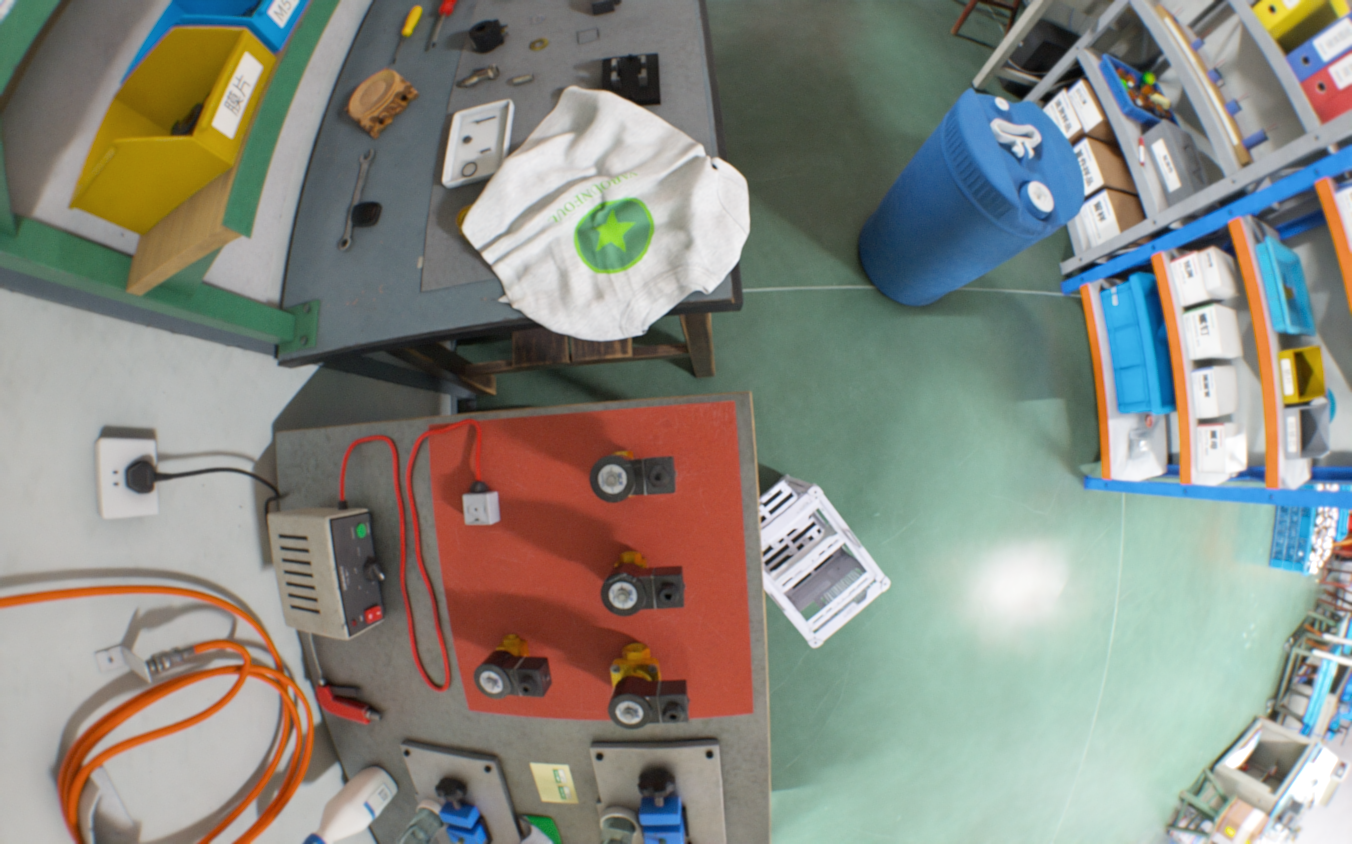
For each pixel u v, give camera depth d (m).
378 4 0.541
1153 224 0.854
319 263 0.506
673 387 1.303
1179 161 0.719
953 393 1.309
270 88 0.208
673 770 0.458
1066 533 1.286
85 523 0.166
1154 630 1.260
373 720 0.469
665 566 0.440
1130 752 1.218
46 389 0.121
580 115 0.507
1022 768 1.227
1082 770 1.219
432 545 0.487
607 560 0.486
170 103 0.169
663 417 0.496
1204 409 0.772
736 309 0.529
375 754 0.465
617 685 0.410
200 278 0.275
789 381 1.307
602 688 0.477
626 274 0.502
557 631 0.481
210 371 0.387
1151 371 0.980
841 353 1.313
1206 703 1.224
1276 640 1.235
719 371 1.307
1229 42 0.407
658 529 0.489
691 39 0.527
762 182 1.343
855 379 1.309
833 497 1.289
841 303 1.322
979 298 1.329
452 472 0.490
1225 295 0.700
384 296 0.504
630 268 0.502
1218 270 0.662
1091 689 1.247
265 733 0.358
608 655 0.480
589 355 1.060
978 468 1.297
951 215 0.828
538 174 0.485
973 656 1.260
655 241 0.499
